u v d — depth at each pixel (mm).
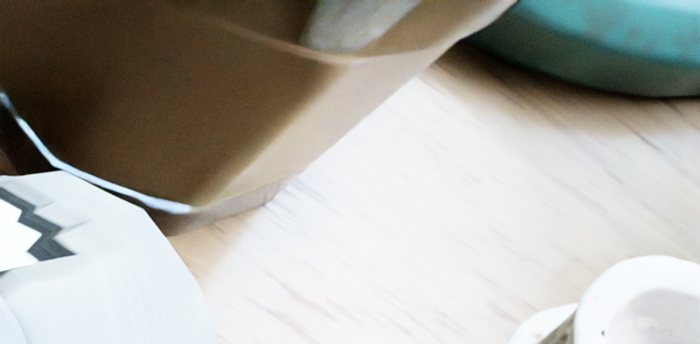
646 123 389
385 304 358
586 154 382
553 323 267
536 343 264
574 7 369
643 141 387
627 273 249
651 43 373
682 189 385
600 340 245
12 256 91
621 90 384
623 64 375
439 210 368
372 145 369
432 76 378
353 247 360
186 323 93
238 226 355
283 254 356
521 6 368
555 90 385
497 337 362
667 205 383
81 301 88
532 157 378
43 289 86
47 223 94
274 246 356
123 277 91
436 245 366
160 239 97
